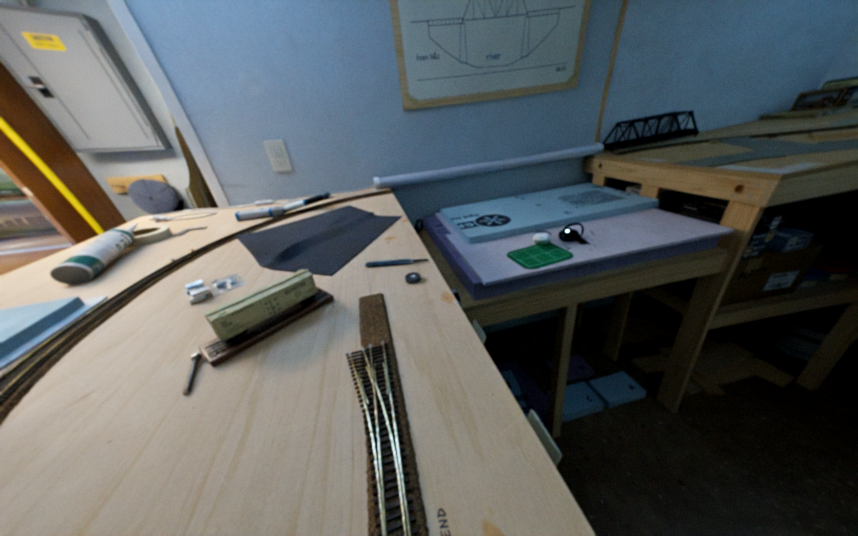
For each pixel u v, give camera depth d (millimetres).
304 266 669
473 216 1257
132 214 2027
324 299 525
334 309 513
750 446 1286
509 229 1096
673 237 984
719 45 1464
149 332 513
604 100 1428
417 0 1097
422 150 1318
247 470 297
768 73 1589
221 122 1109
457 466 277
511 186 1502
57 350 491
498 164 1364
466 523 244
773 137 1299
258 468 297
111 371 443
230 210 1173
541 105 1368
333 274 625
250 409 355
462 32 1169
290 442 315
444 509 252
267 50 1059
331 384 372
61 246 1710
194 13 992
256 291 467
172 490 294
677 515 1106
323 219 964
